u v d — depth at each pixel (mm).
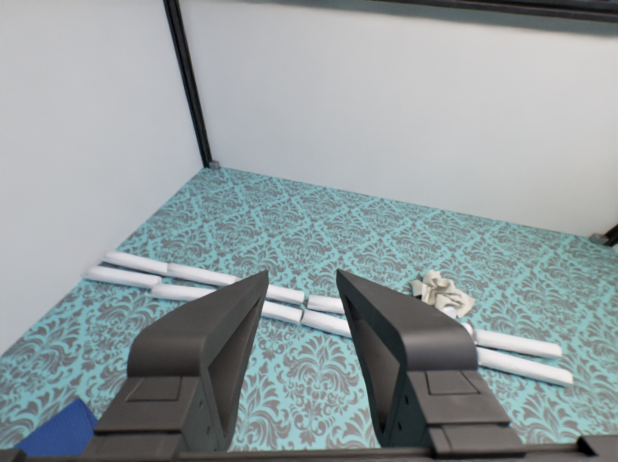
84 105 545
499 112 689
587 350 579
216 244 738
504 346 543
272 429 440
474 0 546
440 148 788
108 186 640
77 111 534
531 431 462
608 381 533
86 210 598
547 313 642
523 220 881
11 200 460
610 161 703
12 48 419
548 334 601
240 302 96
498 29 583
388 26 625
